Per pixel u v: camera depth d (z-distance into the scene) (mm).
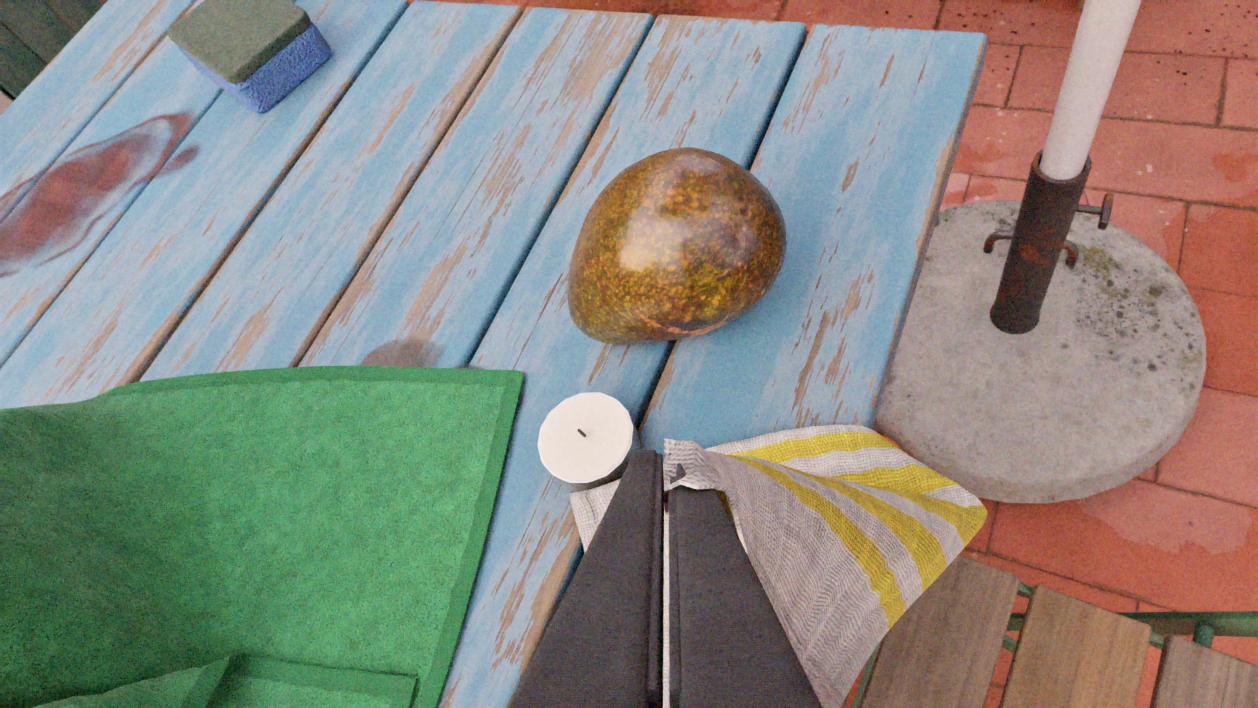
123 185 496
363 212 426
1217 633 480
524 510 315
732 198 274
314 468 347
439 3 506
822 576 190
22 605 262
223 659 296
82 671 269
